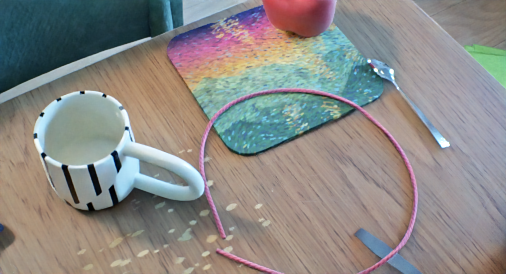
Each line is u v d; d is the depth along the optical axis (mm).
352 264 469
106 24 615
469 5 1776
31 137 516
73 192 451
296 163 520
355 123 550
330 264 468
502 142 550
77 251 458
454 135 550
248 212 489
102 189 453
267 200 497
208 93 552
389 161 528
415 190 508
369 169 522
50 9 559
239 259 460
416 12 644
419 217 497
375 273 466
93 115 489
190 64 571
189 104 549
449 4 1770
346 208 498
